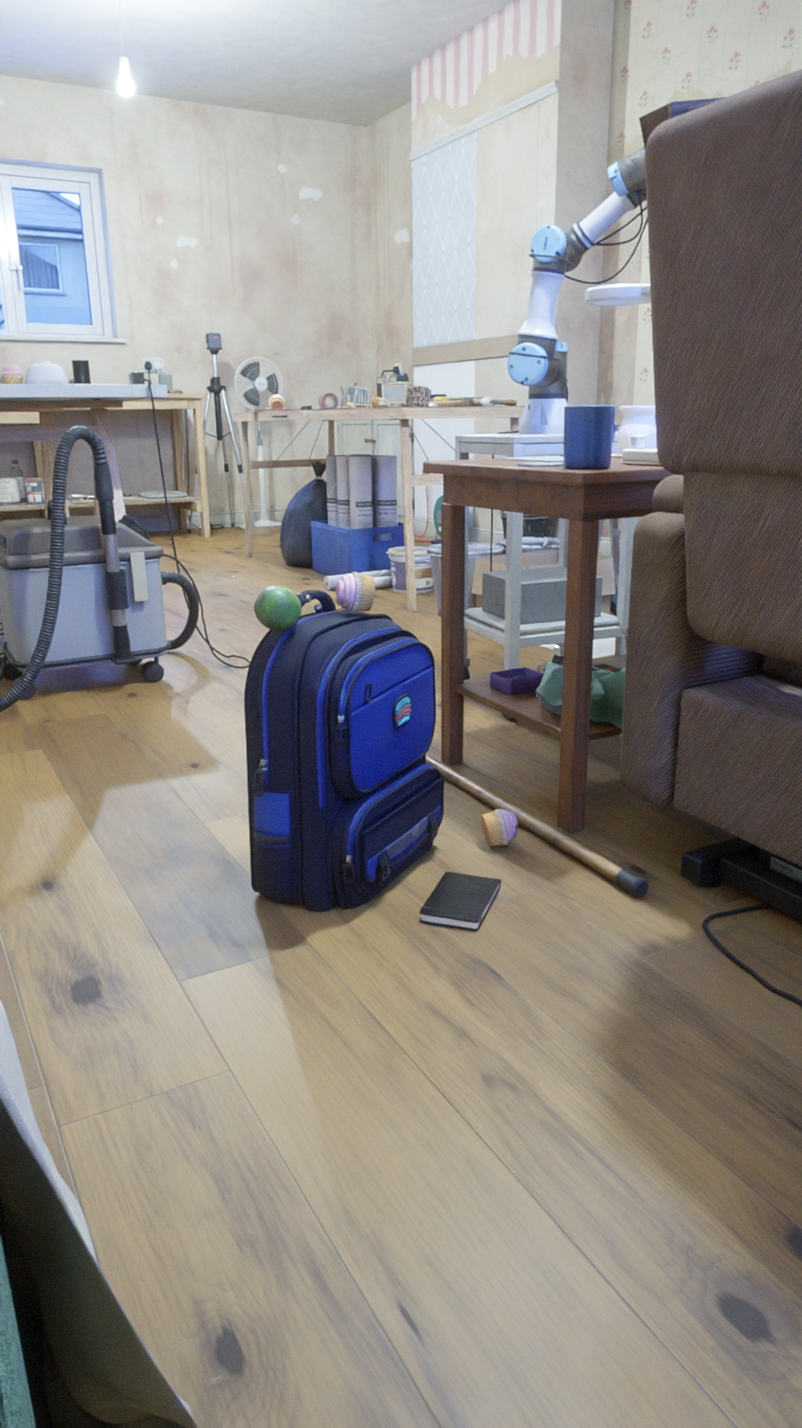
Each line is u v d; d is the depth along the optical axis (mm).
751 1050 1104
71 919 1415
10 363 5791
